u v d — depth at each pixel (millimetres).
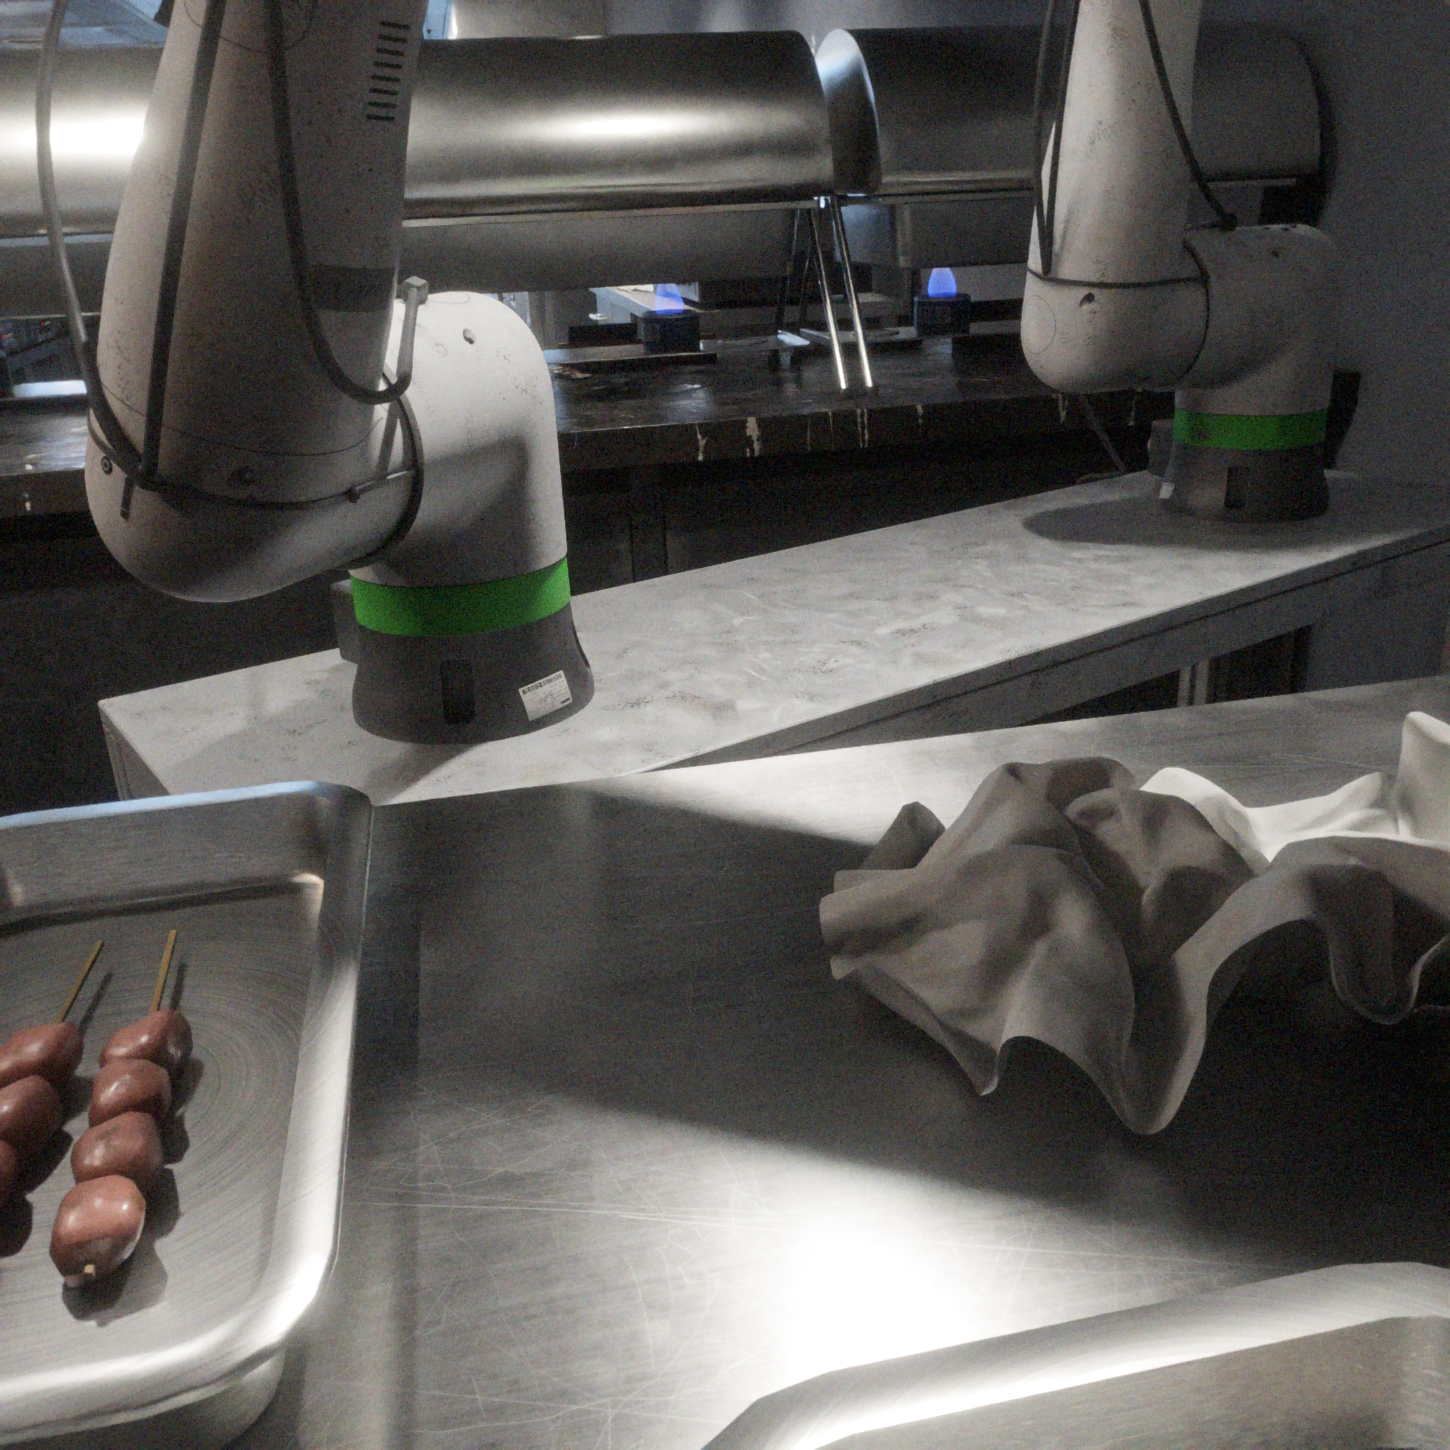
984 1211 372
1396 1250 353
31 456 1630
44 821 543
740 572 1155
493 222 1651
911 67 1719
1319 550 1143
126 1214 353
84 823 544
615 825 610
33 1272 360
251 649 1685
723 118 1659
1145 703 1980
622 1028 461
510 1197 386
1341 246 1839
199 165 545
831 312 1811
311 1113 361
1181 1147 393
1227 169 1788
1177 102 1058
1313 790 613
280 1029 462
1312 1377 250
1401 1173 379
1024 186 1740
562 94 1632
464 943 519
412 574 790
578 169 1628
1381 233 1759
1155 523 1254
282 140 513
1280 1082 419
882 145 1694
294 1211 326
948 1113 412
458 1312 347
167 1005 479
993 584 1089
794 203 1716
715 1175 391
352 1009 407
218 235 553
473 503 769
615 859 579
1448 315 1659
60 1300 351
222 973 498
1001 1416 238
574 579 1738
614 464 1664
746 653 953
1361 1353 251
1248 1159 387
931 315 1996
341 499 653
